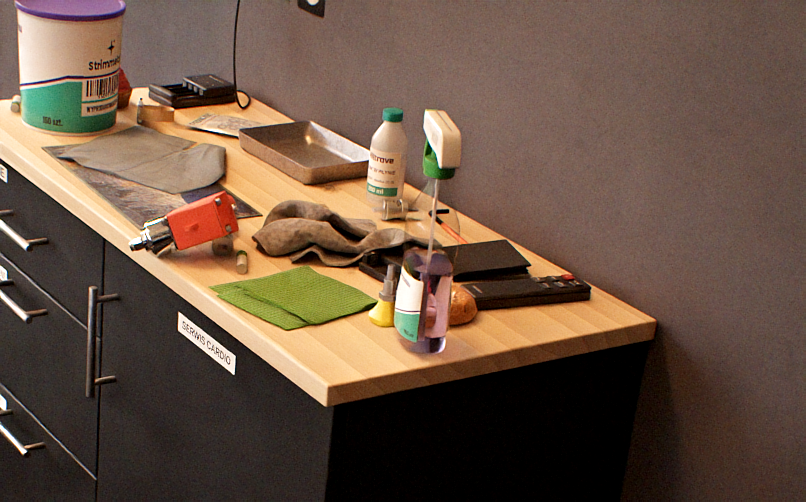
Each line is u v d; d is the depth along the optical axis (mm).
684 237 2184
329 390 1999
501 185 2472
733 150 2092
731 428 2171
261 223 2457
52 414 2753
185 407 2355
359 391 2025
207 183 2573
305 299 2206
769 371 2102
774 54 2018
